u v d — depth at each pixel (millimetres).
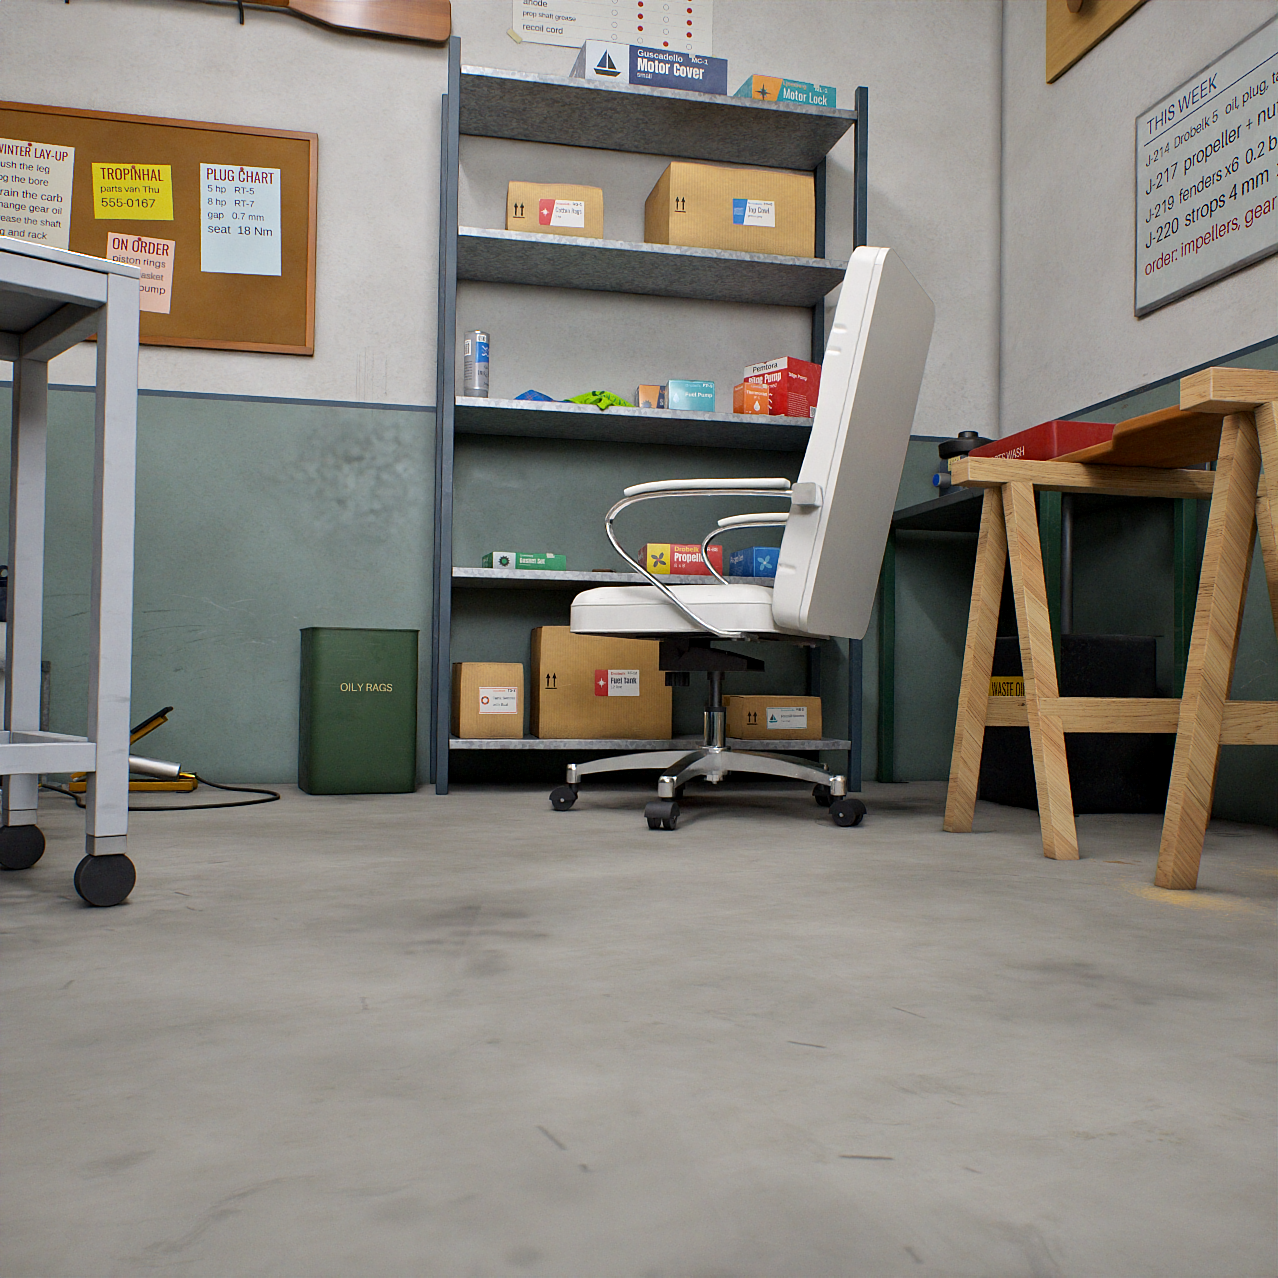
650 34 3688
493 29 3591
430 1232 665
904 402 2775
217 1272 618
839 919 1563
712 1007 1133
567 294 3623
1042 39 3693
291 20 3471
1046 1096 900
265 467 3433
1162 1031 1075
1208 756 1791
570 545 3611
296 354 3444
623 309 3658
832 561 2551
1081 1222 689
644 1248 650
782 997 1172
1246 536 1728
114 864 1584
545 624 3591
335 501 3472
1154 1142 812
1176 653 2917
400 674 3169
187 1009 1101
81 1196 705
